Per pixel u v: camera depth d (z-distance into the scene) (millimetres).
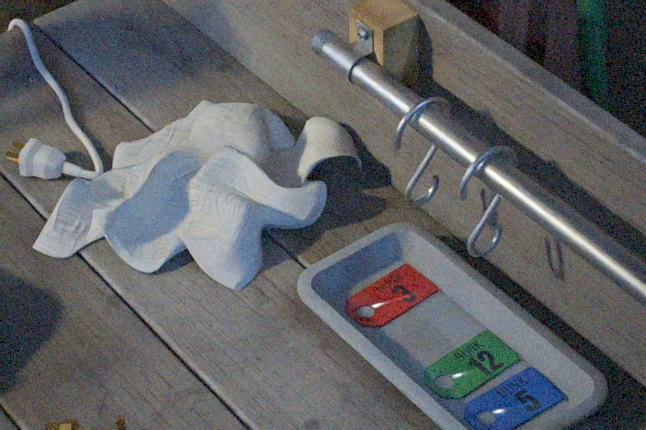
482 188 1275
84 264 1330
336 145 1377
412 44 1255
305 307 1287
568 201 1189
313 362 1244
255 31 1465
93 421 1207
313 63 1405
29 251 1342
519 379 1218
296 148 1405
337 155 1356
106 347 1261
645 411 1198
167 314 1286
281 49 1440
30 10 1744
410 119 1206
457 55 1223
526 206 1132
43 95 1492
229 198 1334
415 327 1262
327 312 1251
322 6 1351
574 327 1254
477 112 1235
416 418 1201
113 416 1210
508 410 1196
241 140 1368
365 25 1240
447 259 1290
